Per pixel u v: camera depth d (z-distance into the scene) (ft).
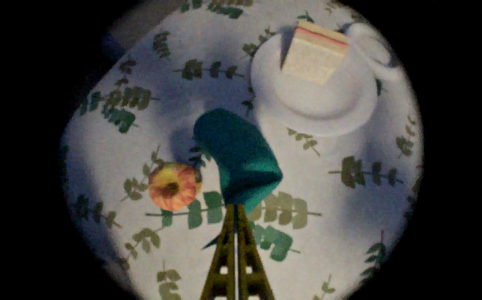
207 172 0.867
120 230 0.813
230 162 0.468
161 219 0.819
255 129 0.589
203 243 0.783
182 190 0.615
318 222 0.778
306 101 0.910
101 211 0.842
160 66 1.057
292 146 0.877
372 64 0.880
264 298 0.190
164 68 1.050
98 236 0.807
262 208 0.809
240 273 0.209
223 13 1.155
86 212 0.843
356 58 0.885
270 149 0.824
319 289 0.697
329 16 1.110
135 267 0.762
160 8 2.501
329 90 0.920
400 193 0.780
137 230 0.810
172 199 0.600
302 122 0.803
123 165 0.901
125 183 0.875
